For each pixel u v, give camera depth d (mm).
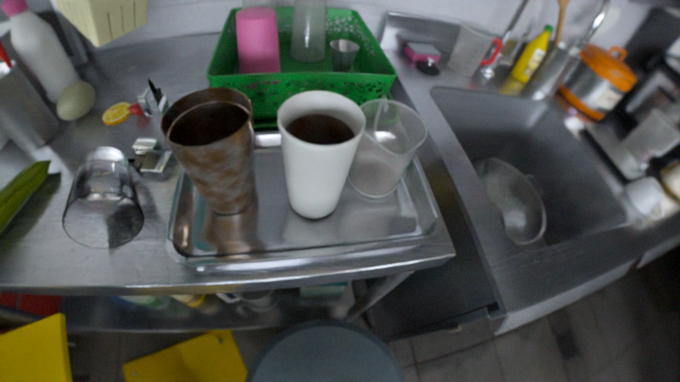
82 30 240
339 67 386
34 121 284
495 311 320
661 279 1284
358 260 286
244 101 232
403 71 590
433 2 578
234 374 829
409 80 569
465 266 389
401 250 299
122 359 781
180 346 849
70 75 362
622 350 984
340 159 217
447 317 438
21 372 180
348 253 269
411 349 967
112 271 237
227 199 261
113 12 233
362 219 312
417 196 334
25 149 296
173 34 540
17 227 236
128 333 840
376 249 273
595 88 607
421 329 545
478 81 632
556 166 645
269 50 364
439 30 618
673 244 532
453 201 415
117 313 682
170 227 254
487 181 727
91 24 221
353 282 1103
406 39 635
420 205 327
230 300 711
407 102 542
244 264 267
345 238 296
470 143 768
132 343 823
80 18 221
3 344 189
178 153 193
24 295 594
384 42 637
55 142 320
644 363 937
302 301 807
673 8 403
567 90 693
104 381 718
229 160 214
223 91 233
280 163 344
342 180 256
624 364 938
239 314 756
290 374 442
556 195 650
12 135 268
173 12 495
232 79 310
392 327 709
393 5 580
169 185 307
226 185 240
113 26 250
